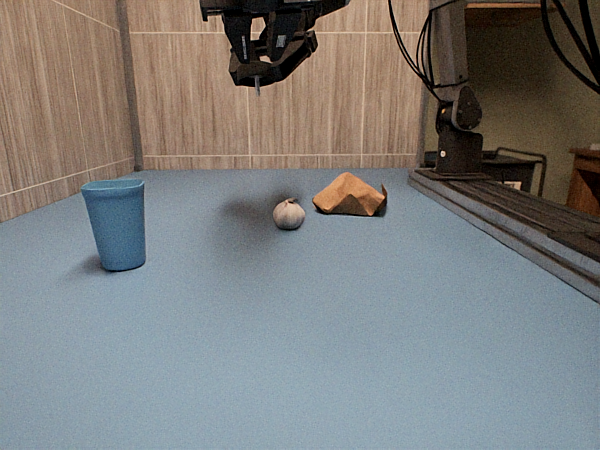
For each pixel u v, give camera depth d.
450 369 0.297
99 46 1.070
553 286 0.437
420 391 0.274
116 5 1.178
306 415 0.253
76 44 0.955
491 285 0.440
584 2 0.410
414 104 1.297
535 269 0.483
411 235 0.618
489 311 0.383
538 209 0.601
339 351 0.320
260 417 0.252
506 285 0.440
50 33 0.852
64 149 0.900
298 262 0.509
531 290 0.427
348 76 1.269
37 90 0.806
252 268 0.491
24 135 0.765
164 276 0.468
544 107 2.200
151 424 0.246
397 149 1.335
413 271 0.479
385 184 1.047
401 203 0.831
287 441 0.233
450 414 0.253
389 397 0.269
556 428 0.242
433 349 0.322
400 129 1.317
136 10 1.203
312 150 1.328
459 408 0.258
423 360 0.308
